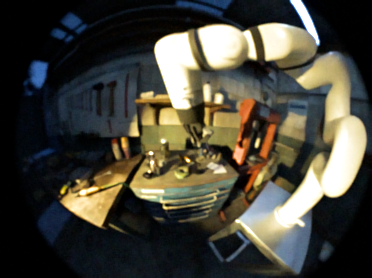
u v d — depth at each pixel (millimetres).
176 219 490
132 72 419
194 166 507
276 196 219
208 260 236
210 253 311
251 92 766
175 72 92
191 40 52
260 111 428
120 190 279
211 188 404
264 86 778
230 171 456
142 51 380
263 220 142
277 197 212
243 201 927
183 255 292
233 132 888
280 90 797
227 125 840
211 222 688
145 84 524
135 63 393
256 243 83
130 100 504
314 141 362
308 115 423
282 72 616
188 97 127
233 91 718
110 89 387
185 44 58
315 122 328
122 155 600
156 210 385
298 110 570
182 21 203
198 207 463
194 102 137
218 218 735
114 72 358
